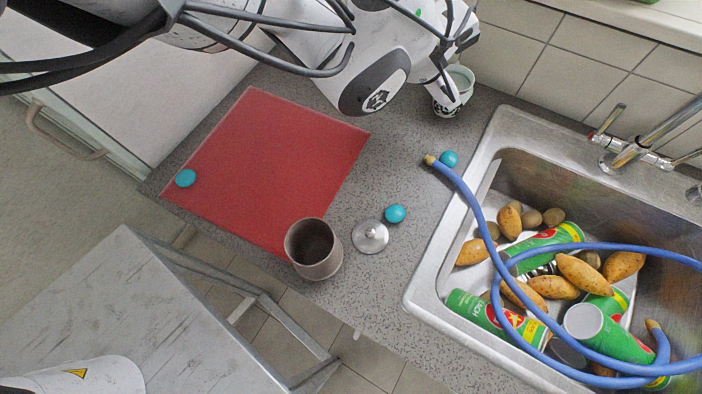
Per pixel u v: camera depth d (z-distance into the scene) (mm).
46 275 1005
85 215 1028
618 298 623
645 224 641
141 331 510
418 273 544
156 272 550
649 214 617
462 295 631
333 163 642
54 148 864
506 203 786
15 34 381
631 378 497
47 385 365
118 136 548
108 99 507
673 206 592
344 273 550
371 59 361
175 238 1451
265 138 670
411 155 650
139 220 1228
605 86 593
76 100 468
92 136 512
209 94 681
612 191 619
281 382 493
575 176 637
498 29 609
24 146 803
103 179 1026
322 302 530
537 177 691
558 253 675
